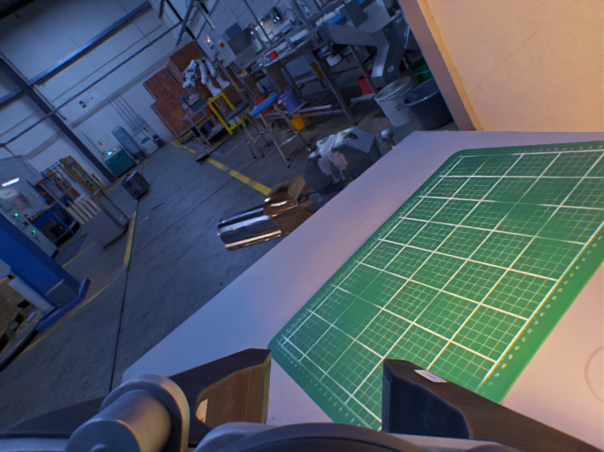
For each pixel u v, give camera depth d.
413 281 0.486
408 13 0.741
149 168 13.905
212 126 9.381
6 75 17.921
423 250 0.522
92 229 6.197
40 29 17.972
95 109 19.286
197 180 6.515
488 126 0.792
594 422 0.283
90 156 19.283
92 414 0.088
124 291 3.913
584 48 0.546
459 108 0.802
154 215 6.236
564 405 0.299
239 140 7.281
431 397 0.116
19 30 17.760
